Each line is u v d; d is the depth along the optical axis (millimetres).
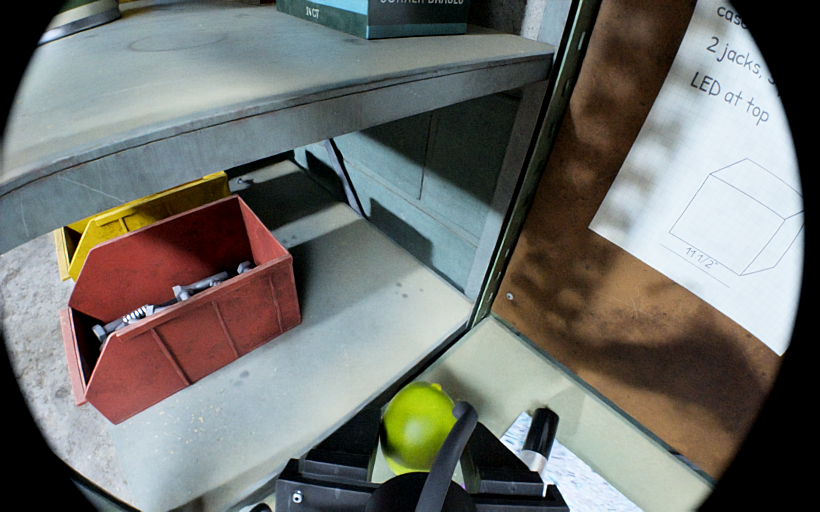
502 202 400
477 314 456
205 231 443
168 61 173
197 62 172
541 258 383
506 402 393
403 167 524
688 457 326
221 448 330
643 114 255
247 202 649
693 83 221
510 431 364
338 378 402
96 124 110
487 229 433
